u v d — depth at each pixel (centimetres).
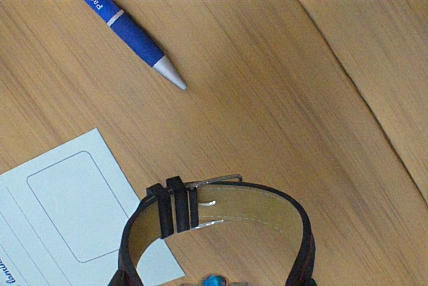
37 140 33.8
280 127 31.7
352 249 33.7
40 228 35.7
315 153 32.0
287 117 31.5
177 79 30.7
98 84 32.1
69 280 36.8
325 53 30.1
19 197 35.2
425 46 29.2
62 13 31.0
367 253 33.7
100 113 32.7
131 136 32.9
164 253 35.2
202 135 32.4
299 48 30.1
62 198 34.8
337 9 29.2
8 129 33.8
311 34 29.8
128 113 32.5
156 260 35.4
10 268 37.2
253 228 34.0
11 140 34.0
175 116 32.2
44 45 31.7
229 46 30.5
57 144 33.7
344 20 29.3
